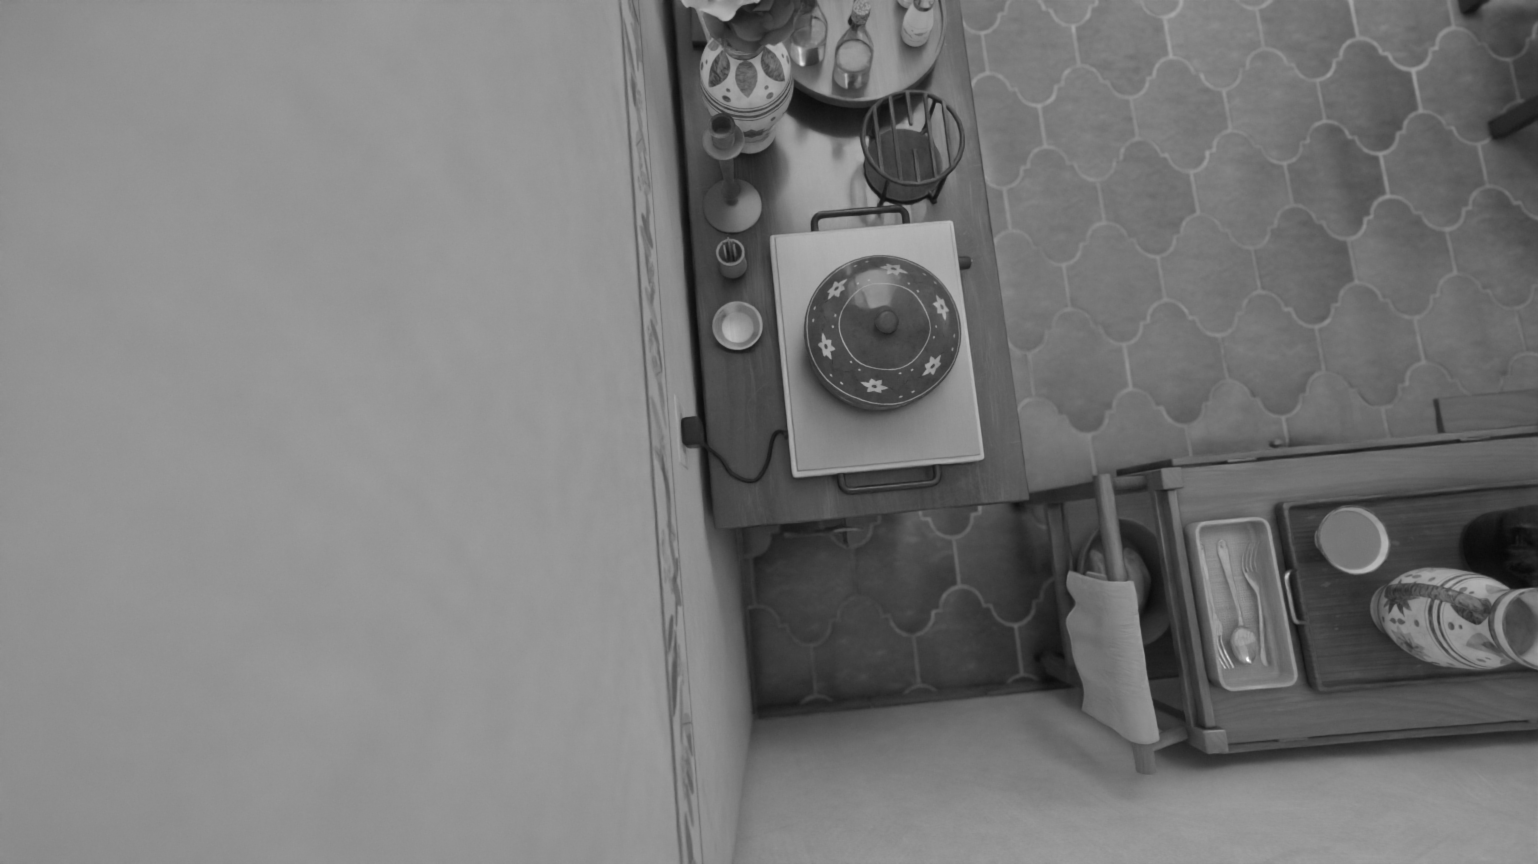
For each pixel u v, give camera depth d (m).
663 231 0.855
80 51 0.115
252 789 0.134
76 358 0.108
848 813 1.115
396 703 0.185
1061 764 1.242
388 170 0.206
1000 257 1.990
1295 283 1.986
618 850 0.389
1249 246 2.001
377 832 0.172
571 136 0.433
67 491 0.105
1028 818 1.035
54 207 0.108
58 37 0.112
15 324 0.101
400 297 0.206
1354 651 1.122
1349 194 2.021
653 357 0.678
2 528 0.096
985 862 0.915
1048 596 1.871
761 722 1.720
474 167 0.272
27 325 0.102
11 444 0.098
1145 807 1.036
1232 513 1.157
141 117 0.124
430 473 0.215
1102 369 1.951
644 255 0.679
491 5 0.309
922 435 0.987
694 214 1.074
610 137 0.562
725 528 1.016
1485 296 1.984
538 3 0.386
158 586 0.118
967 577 1.876
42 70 0.108
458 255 0.250
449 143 0.251
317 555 0.159
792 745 1.507
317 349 0.165
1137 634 1.026
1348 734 1.130
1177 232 2.004
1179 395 1.943
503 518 0.270
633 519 0.517
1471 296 1.984
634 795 0.438
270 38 0.160
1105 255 1.993
